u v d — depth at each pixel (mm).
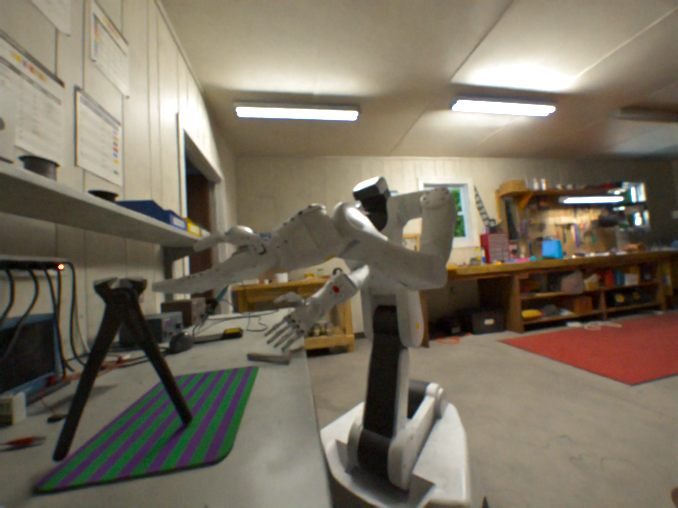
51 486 250
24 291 597
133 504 229
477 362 2323
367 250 501
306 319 723
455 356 2513
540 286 3452
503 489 1023
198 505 225
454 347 2775
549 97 2473
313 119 2583
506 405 1612
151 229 827
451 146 3438
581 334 2832
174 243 1178
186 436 322
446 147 3458
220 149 2577
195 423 350
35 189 424
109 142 926
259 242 359
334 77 2037
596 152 3963
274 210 3307
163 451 295
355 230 455
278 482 245
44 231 658
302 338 775
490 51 1876
